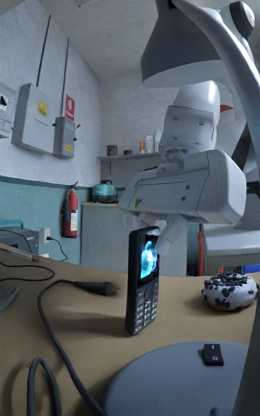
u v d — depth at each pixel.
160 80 0.268
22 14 1.483
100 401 0.059
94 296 0.232
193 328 0.130
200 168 0.196
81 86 2.384
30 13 1.590
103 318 0.174
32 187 1.332
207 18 0.090
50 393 0.065
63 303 0.209
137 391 0.056
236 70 0.064
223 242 0.338
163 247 0.179
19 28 1.434
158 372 0.069
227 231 0.424
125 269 1.491
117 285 0.268
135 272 0.164
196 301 0.184
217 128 0.314
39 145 1.321
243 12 0.371
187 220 0.190
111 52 2.433
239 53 0.065
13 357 0.098
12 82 1.308
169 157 0.278
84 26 2.037
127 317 0.147
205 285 0.189
